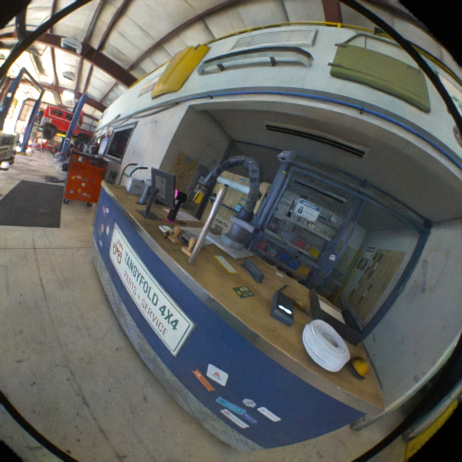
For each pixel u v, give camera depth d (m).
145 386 0.600
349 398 0.156
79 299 0.894
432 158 0.290
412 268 0.882
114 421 0.317
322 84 0.676
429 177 0.459
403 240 1.286
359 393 0.154
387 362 0.599
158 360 0.594
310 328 0.333
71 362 0.473
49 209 1.616
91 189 2.297
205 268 0.540
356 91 0.535
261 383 0.310
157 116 1.922
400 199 1.027
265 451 0.319
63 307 0.741
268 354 0.299
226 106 1.300
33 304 0.570
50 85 3.069
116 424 0.306
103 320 0.876
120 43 1.874
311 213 1.723
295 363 0.259
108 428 0.263
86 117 9.927
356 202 1.371
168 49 2.251
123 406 0.423
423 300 0.568
